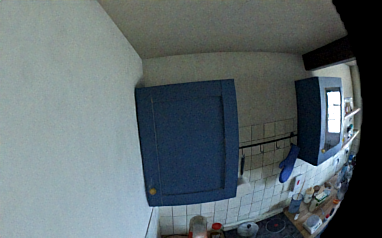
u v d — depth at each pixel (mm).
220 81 695
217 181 712
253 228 748
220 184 709
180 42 796
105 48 445
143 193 710
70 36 267
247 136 952
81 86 308
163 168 747
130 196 521
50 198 174
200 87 709
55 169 202
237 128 687
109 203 355
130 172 564
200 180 724
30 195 139
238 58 957
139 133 777
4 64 123
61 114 238
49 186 180
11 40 129
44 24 189
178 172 738
